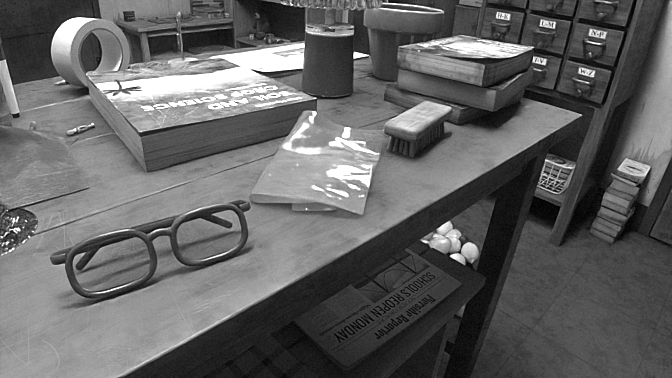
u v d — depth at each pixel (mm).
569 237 1645
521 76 623
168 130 404
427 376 823
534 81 1422
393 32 688
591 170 1772
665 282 1416
